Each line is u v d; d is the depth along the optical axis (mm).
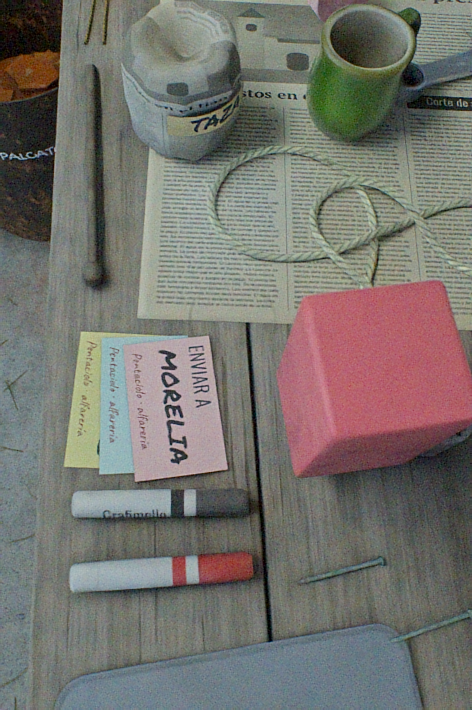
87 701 402
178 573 417
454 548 450
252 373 496
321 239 522
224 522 449
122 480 456
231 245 526
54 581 429
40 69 1369
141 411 471
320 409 301
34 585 428
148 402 474
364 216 546
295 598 433
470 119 590
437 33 627
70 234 526
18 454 1313
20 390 1362
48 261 1477
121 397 475
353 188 556
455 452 475
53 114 1126
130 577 415
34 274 1463
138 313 503
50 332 494
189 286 514
